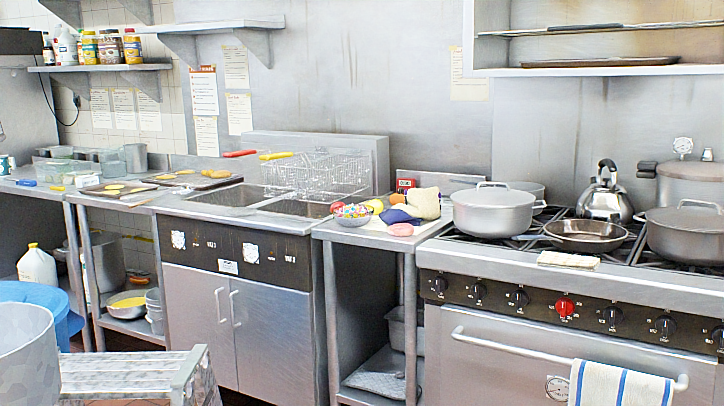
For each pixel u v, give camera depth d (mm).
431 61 2563
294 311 2237
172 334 2650
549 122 2259
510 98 2316
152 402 2705
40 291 2054
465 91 2510
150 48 3445
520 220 1868
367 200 2511
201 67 3260
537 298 1727
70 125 3879
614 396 1567
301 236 2140
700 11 1988
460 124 2556
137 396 1376
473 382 1876
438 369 1993
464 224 1910
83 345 3277
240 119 3195
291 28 2901
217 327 2483
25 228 3782
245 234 2283
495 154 2396
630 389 1546
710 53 1999
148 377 1436
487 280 1797
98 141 3879
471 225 1889
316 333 2244
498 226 1856
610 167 1976
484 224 1863
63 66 3414
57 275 3585
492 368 1830
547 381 1738
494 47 2191
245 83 3123
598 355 1650
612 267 1629
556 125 2248
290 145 2742
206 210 2414
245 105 3156
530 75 1935
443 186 2523
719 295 1445
